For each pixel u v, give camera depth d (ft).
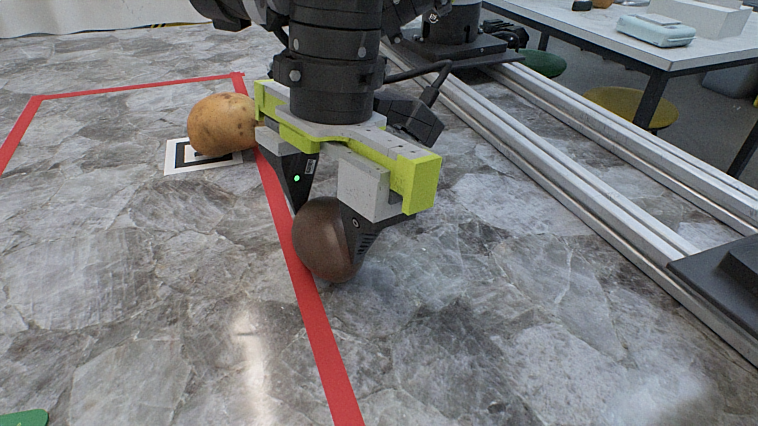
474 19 2.227
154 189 1.476
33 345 0.980
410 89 2.211
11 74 2.313
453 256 1.229
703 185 1.395
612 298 1.111
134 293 1.106
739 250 1.014
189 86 2.209
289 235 1.292
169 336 1.004
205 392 0.895
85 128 1.827
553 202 1.443
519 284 1.146
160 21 3.145
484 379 0.926
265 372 0.933
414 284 1.142
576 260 1.222
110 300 1.087
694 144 7.309
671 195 1.483
